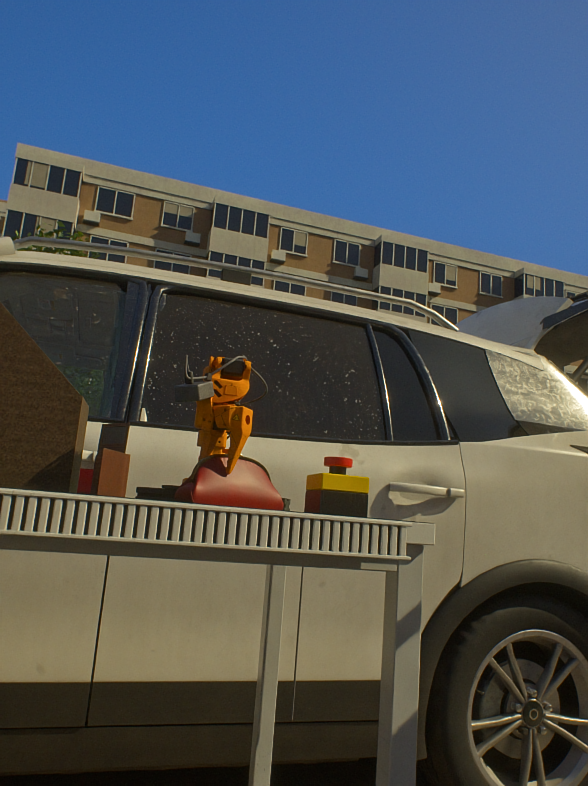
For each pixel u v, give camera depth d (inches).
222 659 62.21
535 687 74.76
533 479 76.64
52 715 56.46
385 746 30.14
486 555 72.85
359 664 66.44
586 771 73.28
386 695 30.72
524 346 96.48
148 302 73.19
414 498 71.32
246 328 94.48
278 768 84.88
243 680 62.37
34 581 58.03
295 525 28.55
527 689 74.11
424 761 71.15
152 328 70.67
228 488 36.18
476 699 73.38
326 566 30.27
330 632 66.29
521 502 75.37
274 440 68.50
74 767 57.18
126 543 27.77
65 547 27.02
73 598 58.91
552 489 77.13
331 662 65.56
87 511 26.16
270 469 66.18
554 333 126.21
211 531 27.40
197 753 60.43
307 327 88.40
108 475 30.81
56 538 26.98
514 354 92.09
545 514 76.18
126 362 67.18
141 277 75.27
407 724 30.12
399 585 31.20
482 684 73.60
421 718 67.10
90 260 74.50
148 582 61.23
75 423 37.12
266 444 67.77
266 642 52.59
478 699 73.05
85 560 59.52
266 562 29.45
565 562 76.01
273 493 38.36
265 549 27.92
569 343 128.24
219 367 37.54
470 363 104.25
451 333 89.53
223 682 61.54
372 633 67.69
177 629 61.56
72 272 72.68
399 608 31.00
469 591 71.15
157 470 62.44
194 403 109.74
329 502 32.34
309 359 106.45
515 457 76.95
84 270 73.15
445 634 69.55
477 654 70.97
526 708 72.91
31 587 57.91
